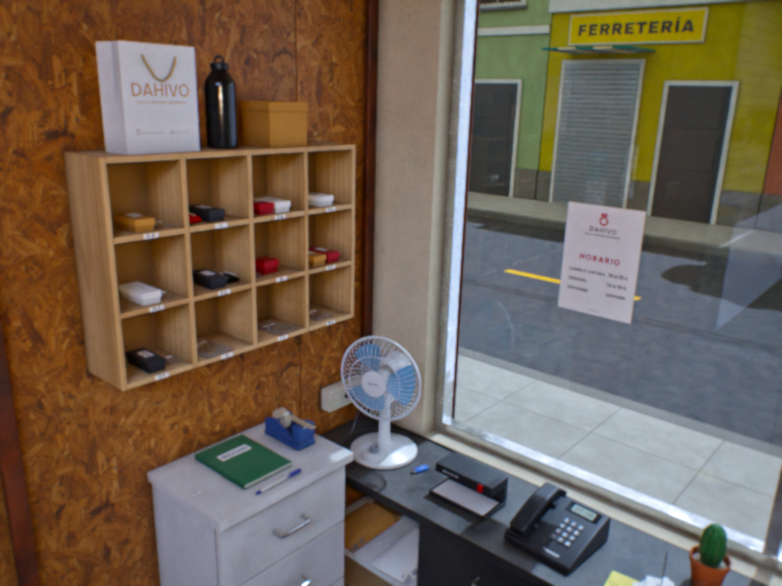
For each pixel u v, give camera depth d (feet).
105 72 4.473
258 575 5.547
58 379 4.907
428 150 6.449
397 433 7.244
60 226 4.687
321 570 6.177
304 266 5.839
